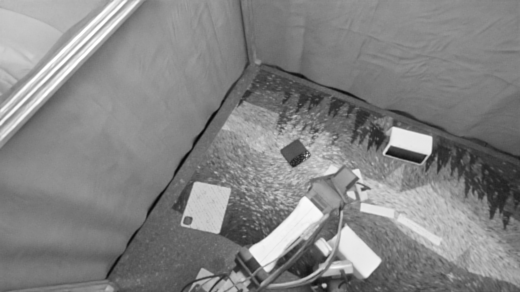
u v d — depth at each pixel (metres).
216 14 0.908
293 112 1.181
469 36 0.766
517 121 0.941
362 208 0.998
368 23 0.876
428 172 1.050
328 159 1.085
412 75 0.965
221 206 1.007
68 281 0.764
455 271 0.905
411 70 0.945
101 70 0.599
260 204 1.018
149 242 0.973
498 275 0.897
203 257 0.947
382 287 0.892
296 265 0.927
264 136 1.136
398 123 1.143
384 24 0.849
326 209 0.593
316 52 1.083
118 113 0.688
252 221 0.992
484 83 0.869
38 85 0.448
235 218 0.999
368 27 0.889
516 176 1.034
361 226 0.974
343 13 0.879
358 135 1.126
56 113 0.535
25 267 0.626
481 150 1.083
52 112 0.528
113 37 0.584
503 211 0.981
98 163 0.701
